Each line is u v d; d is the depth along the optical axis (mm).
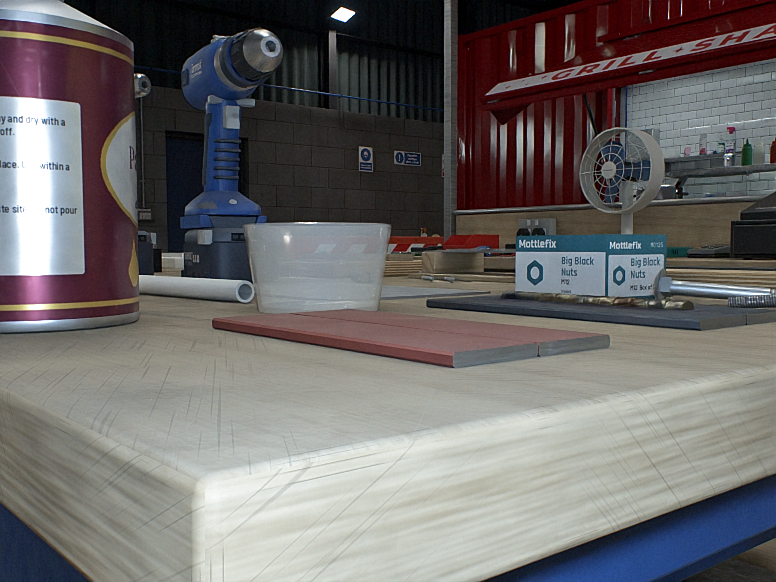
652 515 218
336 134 9119
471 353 257
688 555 314
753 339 329
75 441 180
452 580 171
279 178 8673
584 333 306
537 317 429
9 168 352
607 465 204
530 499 186
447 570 170
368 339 288
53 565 457
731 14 4883
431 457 166
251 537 140
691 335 343
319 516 149
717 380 238
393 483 160
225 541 137
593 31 5752
